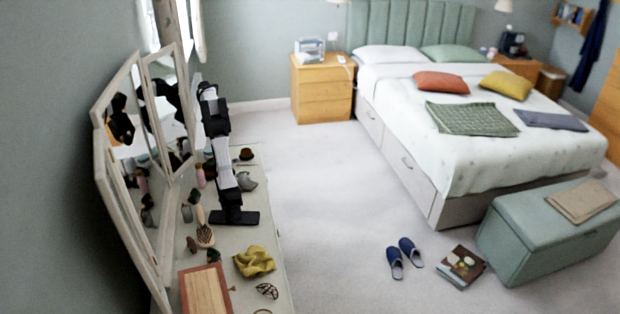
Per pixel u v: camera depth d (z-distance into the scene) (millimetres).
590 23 3322
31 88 521
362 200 2539
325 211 2439
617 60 2749
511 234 1772
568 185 1991
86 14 769
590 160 2181
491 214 1943
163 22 1307
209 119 1122
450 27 3504
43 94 564
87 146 757
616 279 1835
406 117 2353
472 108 2357
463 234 2249
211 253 1124
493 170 1928
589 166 2213
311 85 3178
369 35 3384
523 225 1707
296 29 3259
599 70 3353
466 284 1873
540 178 2179
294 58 3244
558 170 2113
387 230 2290
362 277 1975
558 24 3791
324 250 2146
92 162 778
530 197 1894
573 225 1684
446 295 1853
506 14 3607
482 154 1907
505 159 1928
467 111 2315
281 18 3161
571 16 3437
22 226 460
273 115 3600
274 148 3088
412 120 2281
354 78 3419
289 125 3430
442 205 2068
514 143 2010
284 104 3703
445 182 1938
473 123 2172
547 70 3765
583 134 2169
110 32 952
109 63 941
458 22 3496
